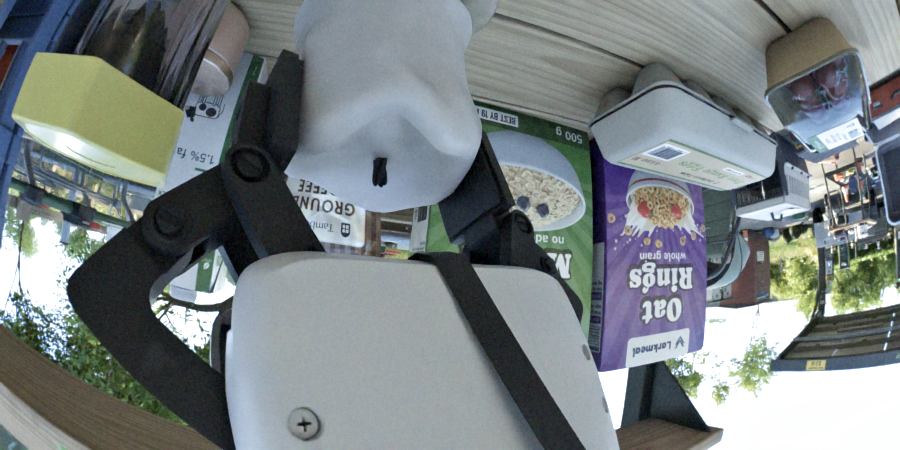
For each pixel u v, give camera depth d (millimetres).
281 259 57
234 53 235
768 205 1025
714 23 204
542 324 84
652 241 373
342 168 124
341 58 100
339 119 90
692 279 370
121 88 81
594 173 406
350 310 56
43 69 63
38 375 137
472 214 133
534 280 98
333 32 106
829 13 147
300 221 70
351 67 97
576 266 345
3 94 117
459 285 76
